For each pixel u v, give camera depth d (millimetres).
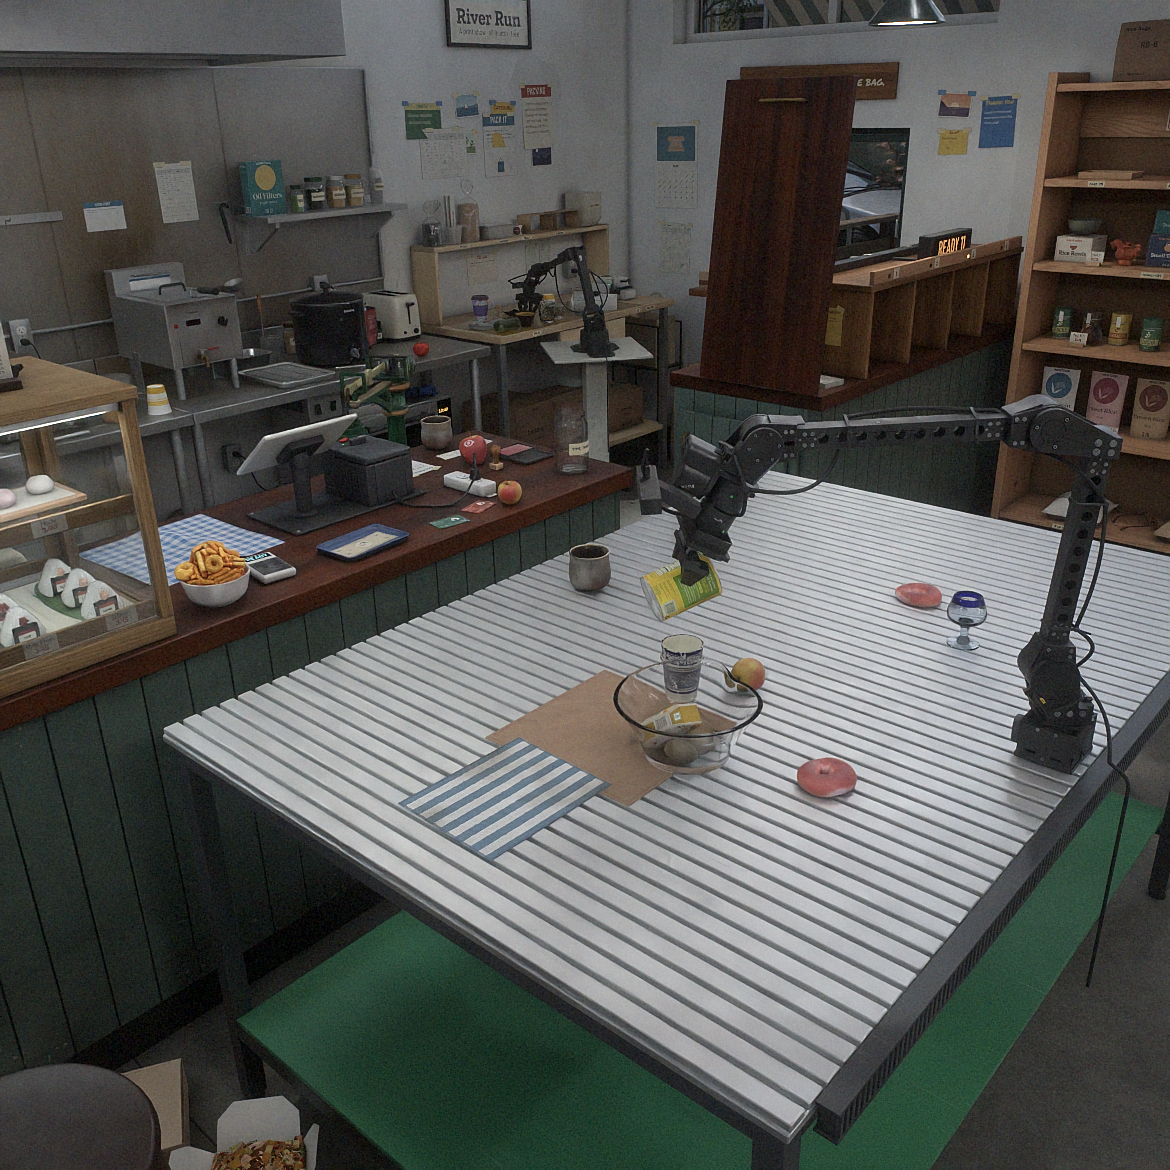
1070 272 4391
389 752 1821
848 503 2880
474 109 5199
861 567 2487
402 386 3948
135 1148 1260
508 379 5812
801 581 2423
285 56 3880
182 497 3888
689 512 1628
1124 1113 2166
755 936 1407
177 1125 2097
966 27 4685
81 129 3929
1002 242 4468
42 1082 1350
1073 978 2499
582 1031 2090
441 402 4739
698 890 1484
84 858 2138
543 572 2510
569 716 1912
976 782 1701
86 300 4092
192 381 4224
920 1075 1977
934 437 1563
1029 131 4645
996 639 2143
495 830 1616
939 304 4279
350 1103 1951
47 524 1915
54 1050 2196
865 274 4019
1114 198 4496
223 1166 1940
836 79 3398
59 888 2115
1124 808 1713
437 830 1628
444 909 1469
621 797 1685
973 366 4654
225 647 2255
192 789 1930
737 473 1569
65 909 2136
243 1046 2170
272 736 1887
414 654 2145
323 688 2028
